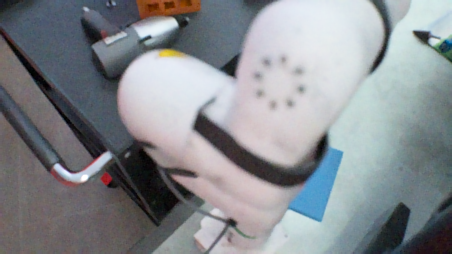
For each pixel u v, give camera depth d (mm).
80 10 709
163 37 610
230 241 595
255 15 711
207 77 272
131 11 709
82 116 550
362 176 748
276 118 211
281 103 205
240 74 222
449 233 277
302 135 214
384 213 676
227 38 680
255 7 722
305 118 206
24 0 721
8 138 1612
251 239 518
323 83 195
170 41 625
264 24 206
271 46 199
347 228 695
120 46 586
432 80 872
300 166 243
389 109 828
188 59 287
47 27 686
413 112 826
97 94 615
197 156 261
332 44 190
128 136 578
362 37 206
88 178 541
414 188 737
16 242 1394
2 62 1817
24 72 1789
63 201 1482
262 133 220
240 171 246
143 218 1459
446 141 792
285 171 230
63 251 1386
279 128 213
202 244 603
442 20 970
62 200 1483
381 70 882
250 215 436
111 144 528
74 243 1402
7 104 591
